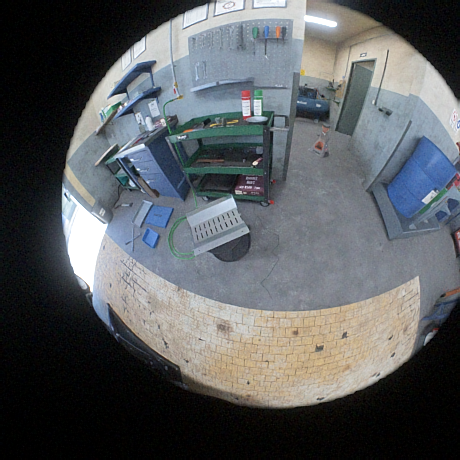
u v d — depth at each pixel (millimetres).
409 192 800
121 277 534
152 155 695
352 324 561
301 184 1501
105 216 795
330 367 282
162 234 1004
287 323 640
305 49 1596
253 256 986
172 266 828
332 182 1556
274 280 869
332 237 1102
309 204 1328
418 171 642
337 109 2492
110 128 552
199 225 687
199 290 749
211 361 315
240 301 743
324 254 1003
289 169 1660
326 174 1647
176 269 820
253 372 295
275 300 766
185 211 1205
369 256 955
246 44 353
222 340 495
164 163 903
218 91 684
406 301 526
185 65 408
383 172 1166
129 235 895
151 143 646
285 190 1432
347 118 2418
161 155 837
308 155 1909
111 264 552
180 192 1188
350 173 1715
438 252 742
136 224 1009
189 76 510
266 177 897
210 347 422
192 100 712
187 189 1374
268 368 338
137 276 642
